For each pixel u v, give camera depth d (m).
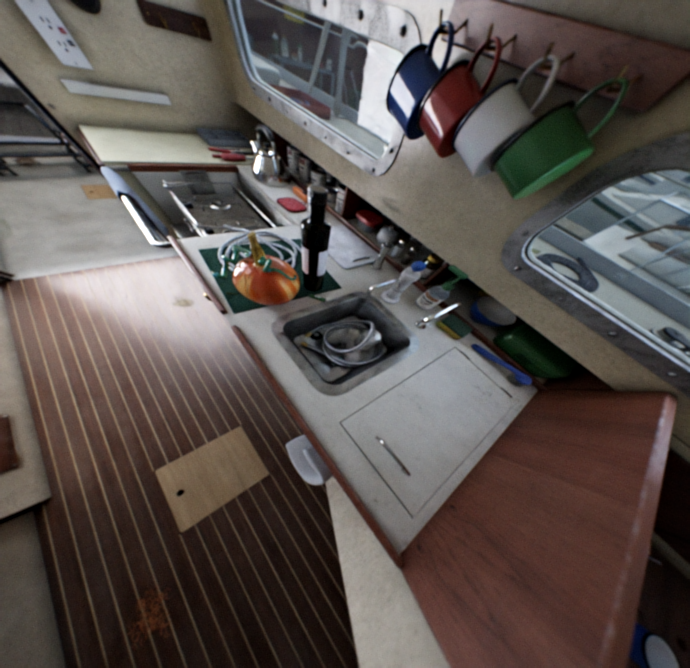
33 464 0.791
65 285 1.225
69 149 1.654
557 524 0.238
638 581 0.179
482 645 0.182
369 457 0.354
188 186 0.766
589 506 0.239
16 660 0.553
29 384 0.941
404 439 0.383
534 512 0.262
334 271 0.595
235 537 0.822
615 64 0.200
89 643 0.635
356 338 0.589
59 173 1.731
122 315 1.203
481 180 0.353
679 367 0.304
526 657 0.165
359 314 0.652
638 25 0.187
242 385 1.137
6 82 2.348
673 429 0.362
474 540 0.265
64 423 0.895
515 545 0.239
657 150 0.214
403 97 0.298
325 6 0.368
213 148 0.820
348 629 0.759
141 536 0.772
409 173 0.446
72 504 0.777
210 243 0.547
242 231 0.634
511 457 0.361
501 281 0.437
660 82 0.189
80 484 0.809
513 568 0.221
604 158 0.244
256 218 0.794
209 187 0.802
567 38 0.210
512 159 0.250
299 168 0.816
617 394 0.379
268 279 0.357
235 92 0.790
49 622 0.632
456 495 0.343
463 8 0.249
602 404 0.374
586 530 0.221
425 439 0.391
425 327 0.541
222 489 0.891
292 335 0.557
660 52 0.182
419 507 0.331
